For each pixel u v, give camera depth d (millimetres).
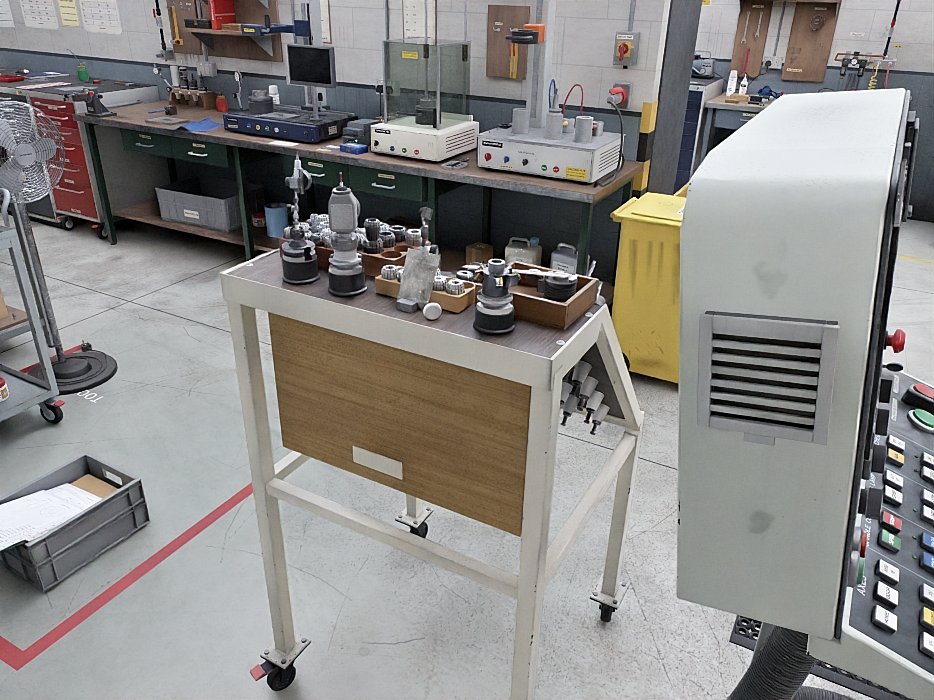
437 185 3748
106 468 2602
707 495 773
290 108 4449
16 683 2027
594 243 4178
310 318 1403
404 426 1452
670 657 2146
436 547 1532
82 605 2279
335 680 2055
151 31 5199
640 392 3515
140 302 4348
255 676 1939
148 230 5543
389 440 1489
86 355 3692
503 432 1333
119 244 5251
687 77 4266
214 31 4612
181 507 2702
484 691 2032
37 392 3143
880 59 5843
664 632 2227
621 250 3371
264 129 4222
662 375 3516
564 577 2423
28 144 3101
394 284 1379
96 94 4660
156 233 5484
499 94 4107
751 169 678
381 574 2420
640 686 2056
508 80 4050
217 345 3870
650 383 3595
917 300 4601
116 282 4617
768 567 771
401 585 2378
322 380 1517
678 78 4098
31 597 2304
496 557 2501
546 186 3384
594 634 2216
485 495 1417
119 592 2328
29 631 2186
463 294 1332
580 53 3803
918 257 5325
